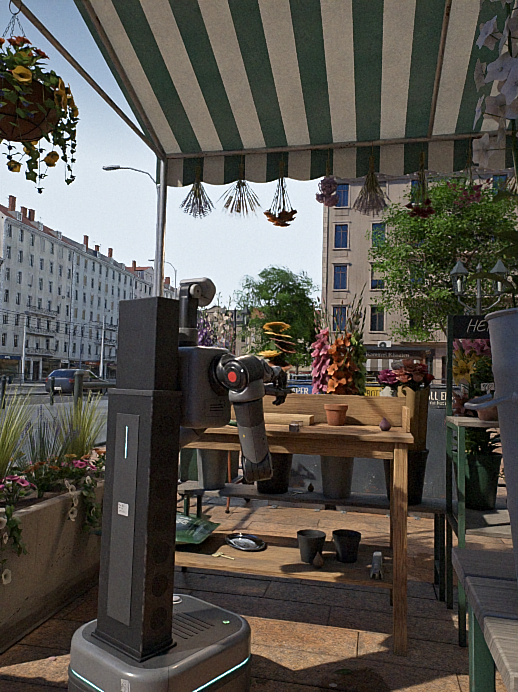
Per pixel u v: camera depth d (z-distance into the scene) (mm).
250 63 2421
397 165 2802
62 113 1707
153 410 1498
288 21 2217
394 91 2515
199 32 2305
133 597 1491
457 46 2283
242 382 1554
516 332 501
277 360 2857
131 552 1506
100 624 1577
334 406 2482
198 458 2898
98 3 2252
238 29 2271
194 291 1716
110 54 2437
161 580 1511
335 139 2832
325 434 2113
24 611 2078
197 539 2338
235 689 1577
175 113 2762
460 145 2746
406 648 2021
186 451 4252
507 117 521
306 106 2630
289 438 2170
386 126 2720
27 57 1651
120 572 1531
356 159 2850
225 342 2881
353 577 2106
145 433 1504
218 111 2714
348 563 2265
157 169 3085
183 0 2183
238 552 2365
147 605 1474
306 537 2239
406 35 2251
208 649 1522
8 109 1687
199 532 2407
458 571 618
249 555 2329
